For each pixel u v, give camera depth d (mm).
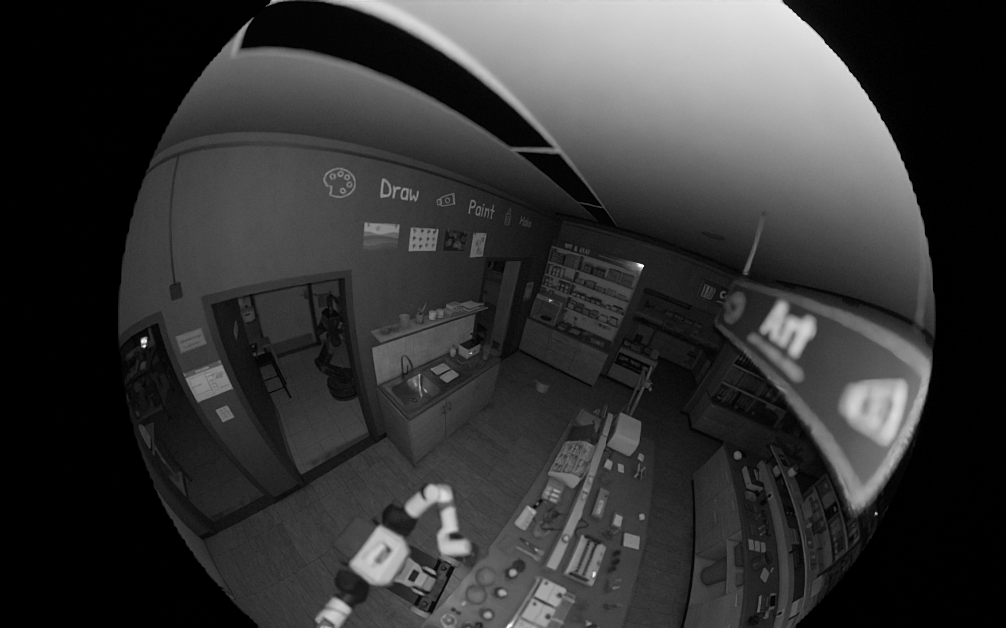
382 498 1582
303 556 703
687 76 220
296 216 877
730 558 888
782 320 400
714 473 1963
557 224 4130
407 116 653
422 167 1482
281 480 1051
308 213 936
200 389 465
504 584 755
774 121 184
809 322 292
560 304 4256
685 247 2415
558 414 3382
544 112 551
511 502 1950
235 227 560
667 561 1355
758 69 103
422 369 2321
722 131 323
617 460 1762
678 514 1911
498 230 2692
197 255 380
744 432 2867
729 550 972
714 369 3438
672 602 888
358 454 1895
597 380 4535
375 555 482
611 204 1653
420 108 588
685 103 300
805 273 838
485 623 517
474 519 1692
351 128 721
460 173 1768
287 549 656
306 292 2823
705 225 1171
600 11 142
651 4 94
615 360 4447
